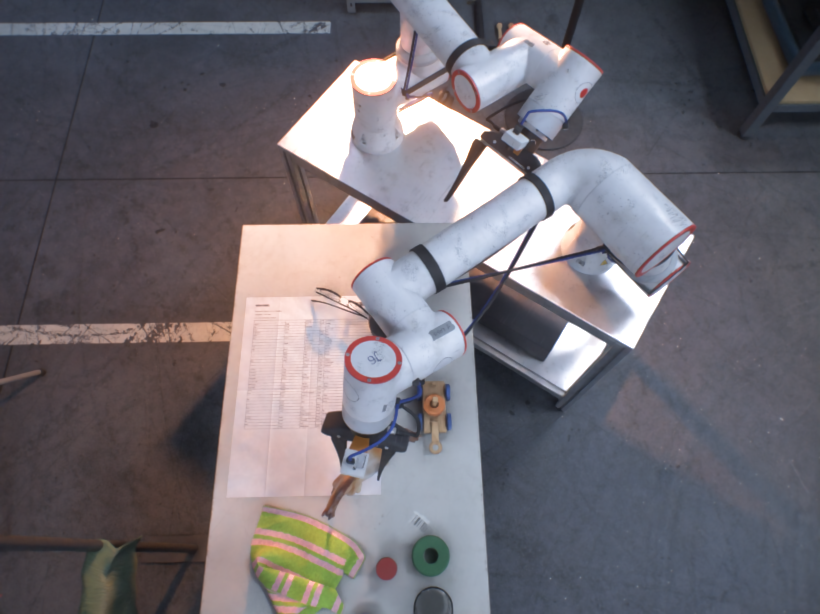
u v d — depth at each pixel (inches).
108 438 78.84
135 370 82.59
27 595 71.35
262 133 99.03
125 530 74.36
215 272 88.72
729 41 108.43
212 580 42.01
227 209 93.10
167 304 86.58
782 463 78.50
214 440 78.89
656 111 101.79
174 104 101.26
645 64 106.00
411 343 32.70
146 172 95.69
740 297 88.02
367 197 62.04
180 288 87.62
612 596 71.99
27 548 40.92
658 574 73.02
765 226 92.92
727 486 77.25
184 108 100.94
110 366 82.78
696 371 83.41
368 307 35.17
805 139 99.75
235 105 101.32
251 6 110.64
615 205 35.62
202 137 98.57
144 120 99.84
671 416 80.83
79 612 48.59
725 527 75.26
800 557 73.96
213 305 86.60
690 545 74.37
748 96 103.33
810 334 85.81
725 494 76.85
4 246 90.08
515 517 75.46
